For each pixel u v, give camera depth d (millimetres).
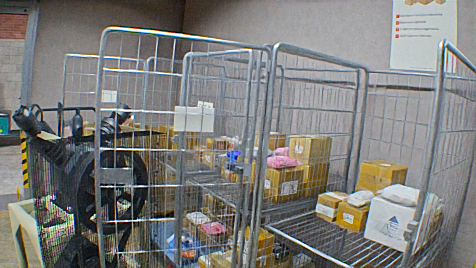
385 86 1799
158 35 1100
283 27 2493
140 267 1965
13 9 2558
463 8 1369
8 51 6345
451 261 1419
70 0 3015
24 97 2810
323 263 1968
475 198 1347
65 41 3077
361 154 1940
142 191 1830
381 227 1250
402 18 1680
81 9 3119
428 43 1561
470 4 1332
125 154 1591
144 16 3609
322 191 1943
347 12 1998
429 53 1560
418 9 1590
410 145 1672
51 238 1356
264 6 2675
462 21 1384
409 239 818
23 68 2754
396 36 1721
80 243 1458
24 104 2821
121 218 1751
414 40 1629
